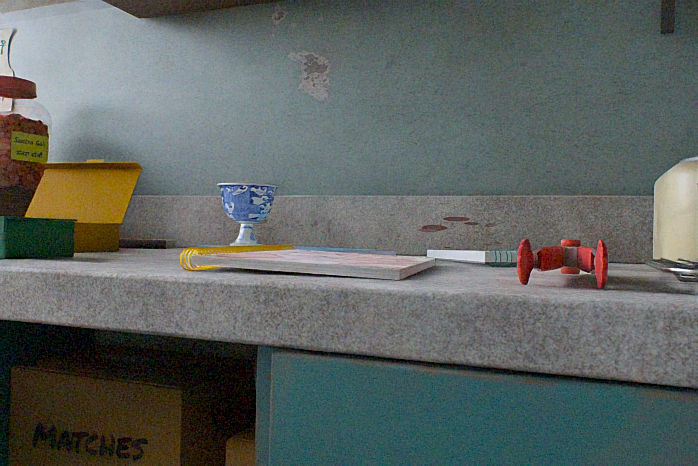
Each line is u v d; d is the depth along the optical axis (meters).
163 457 0.803
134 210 1.119
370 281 0.399
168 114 1.139
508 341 0.328
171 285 0.406
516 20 0.917
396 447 0.350
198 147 1.114
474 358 0.334
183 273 0.431
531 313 0.324
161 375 0.859
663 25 0.831
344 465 0.361
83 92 1.213
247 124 1.079
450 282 0.407
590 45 0.880
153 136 1.151
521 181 0.910
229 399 0.899
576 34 0.887
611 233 0.832
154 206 1.103
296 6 1.049
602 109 0.872
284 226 1.009
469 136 0.939
